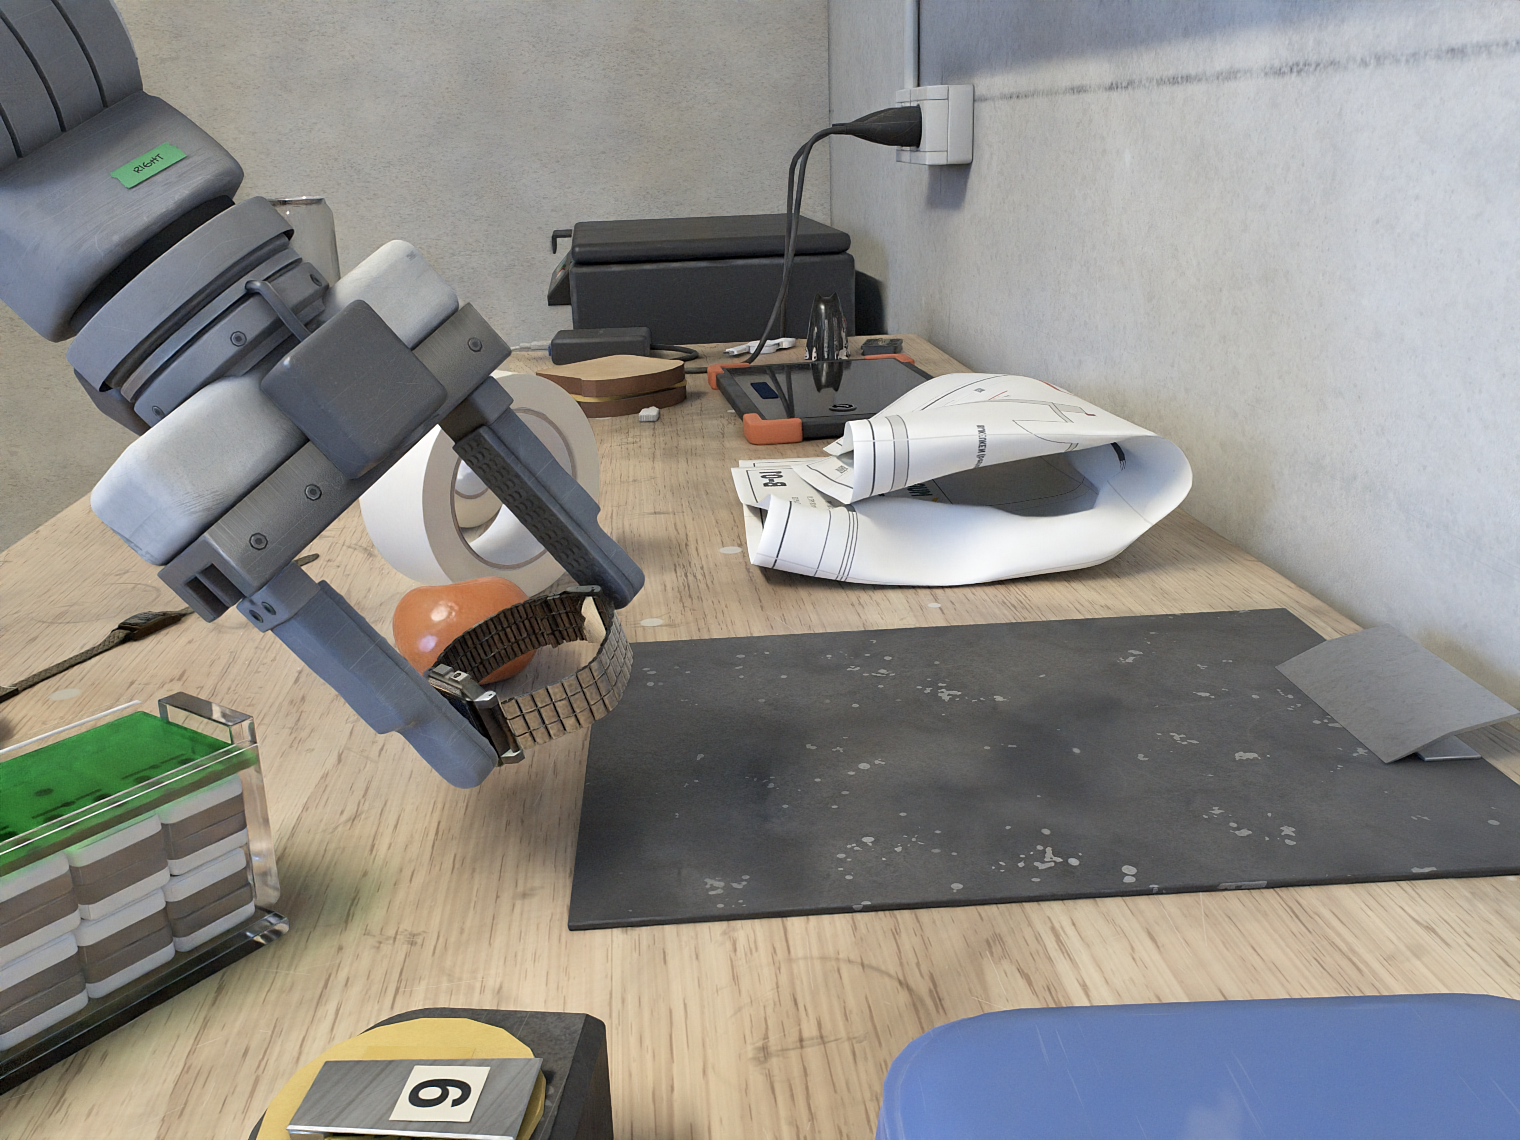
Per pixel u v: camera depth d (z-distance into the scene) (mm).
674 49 2060
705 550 763
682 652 607
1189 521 785
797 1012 363
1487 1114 215
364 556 774
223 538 351
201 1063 353
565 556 440
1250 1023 237
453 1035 297
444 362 401
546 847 452
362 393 359
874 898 410
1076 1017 241
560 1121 274
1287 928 394
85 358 361
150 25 1984
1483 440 545
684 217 2136
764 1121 325
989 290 1252
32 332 2095
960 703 544
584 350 1381
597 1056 297
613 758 507
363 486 377
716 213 2139
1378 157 608
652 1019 363
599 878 426
